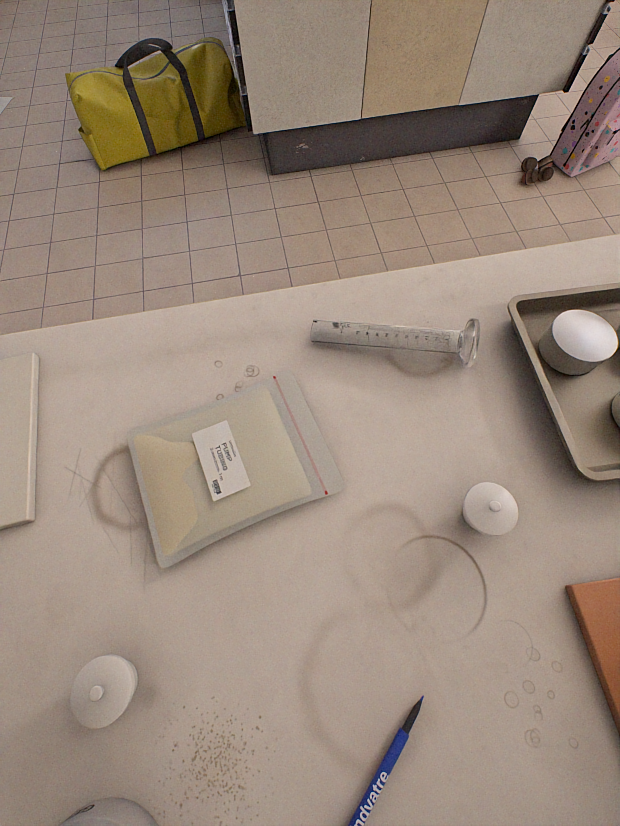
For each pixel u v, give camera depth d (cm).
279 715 32.5
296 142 182.4
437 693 32.9
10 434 42.0
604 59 230.3
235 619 35.4
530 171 182.9
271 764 31.2
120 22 260.2
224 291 165.5
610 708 32.0
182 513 37.6
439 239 175.0
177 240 178.1
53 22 262.2
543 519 38.4
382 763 30.5
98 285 168.3
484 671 33.4
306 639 34.7
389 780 30.6
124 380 45.8
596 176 189.5
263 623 35.3
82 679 30.6
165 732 32.2
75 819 28.0
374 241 175.3
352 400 44.1
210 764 31.3
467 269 51.5
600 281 50.2
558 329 43.1
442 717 32.2
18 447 41.4
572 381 44.4
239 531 38.6
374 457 41.3
